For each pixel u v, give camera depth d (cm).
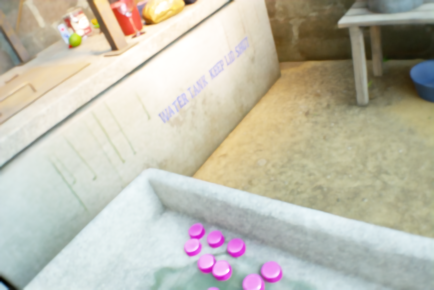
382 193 108.4
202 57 143.4
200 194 74.2
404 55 165.3
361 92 144.3
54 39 194.9
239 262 69.8
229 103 162.8
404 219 98.1
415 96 141.8
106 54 117.0
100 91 106.4
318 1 173.4
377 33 149.4
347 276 59.6
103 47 131.7
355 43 131.8
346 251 55.5
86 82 102.3
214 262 70.5
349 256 55.9
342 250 56.0
